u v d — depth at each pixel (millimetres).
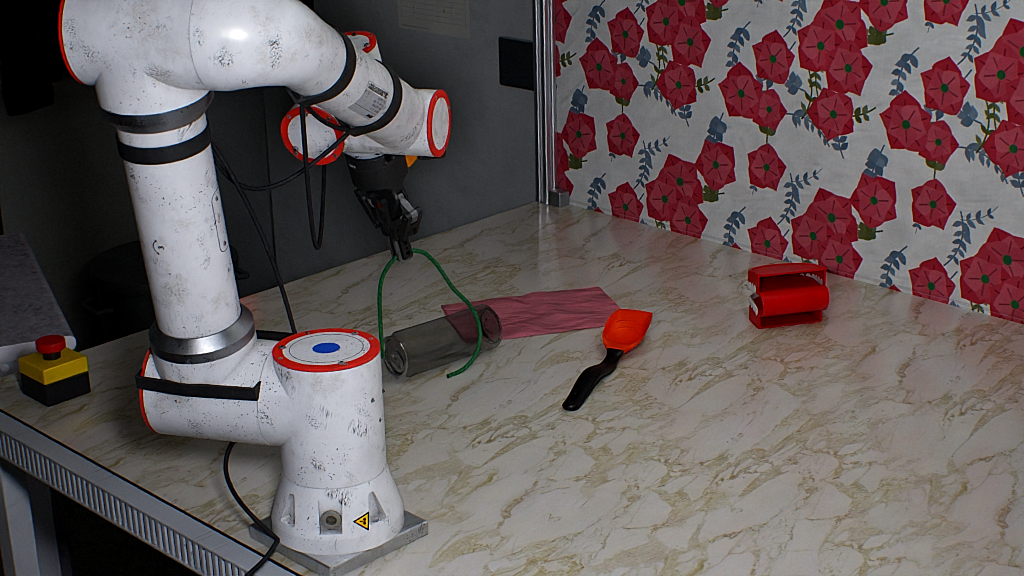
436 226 3560
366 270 2691
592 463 2009
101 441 2099
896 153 2480
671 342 2369
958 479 1944
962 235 2437
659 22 2740
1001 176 2364
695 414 2136
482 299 2552
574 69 2906
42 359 2221
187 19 1538
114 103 1601
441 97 1940
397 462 2024
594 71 2874
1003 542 1800
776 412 2136
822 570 1755
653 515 1880
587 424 2115
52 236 4111
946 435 2058
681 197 2809
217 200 1700
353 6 3547
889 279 2551
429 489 1954
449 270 2682
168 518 1906
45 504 2721
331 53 1623
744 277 2618
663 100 2780
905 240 2511
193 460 2042
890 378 2229
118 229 4257
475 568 1777
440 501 1925
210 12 1534
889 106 2467
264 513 1906
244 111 4098
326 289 2611
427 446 2065
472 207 3467
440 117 1942
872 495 1912
